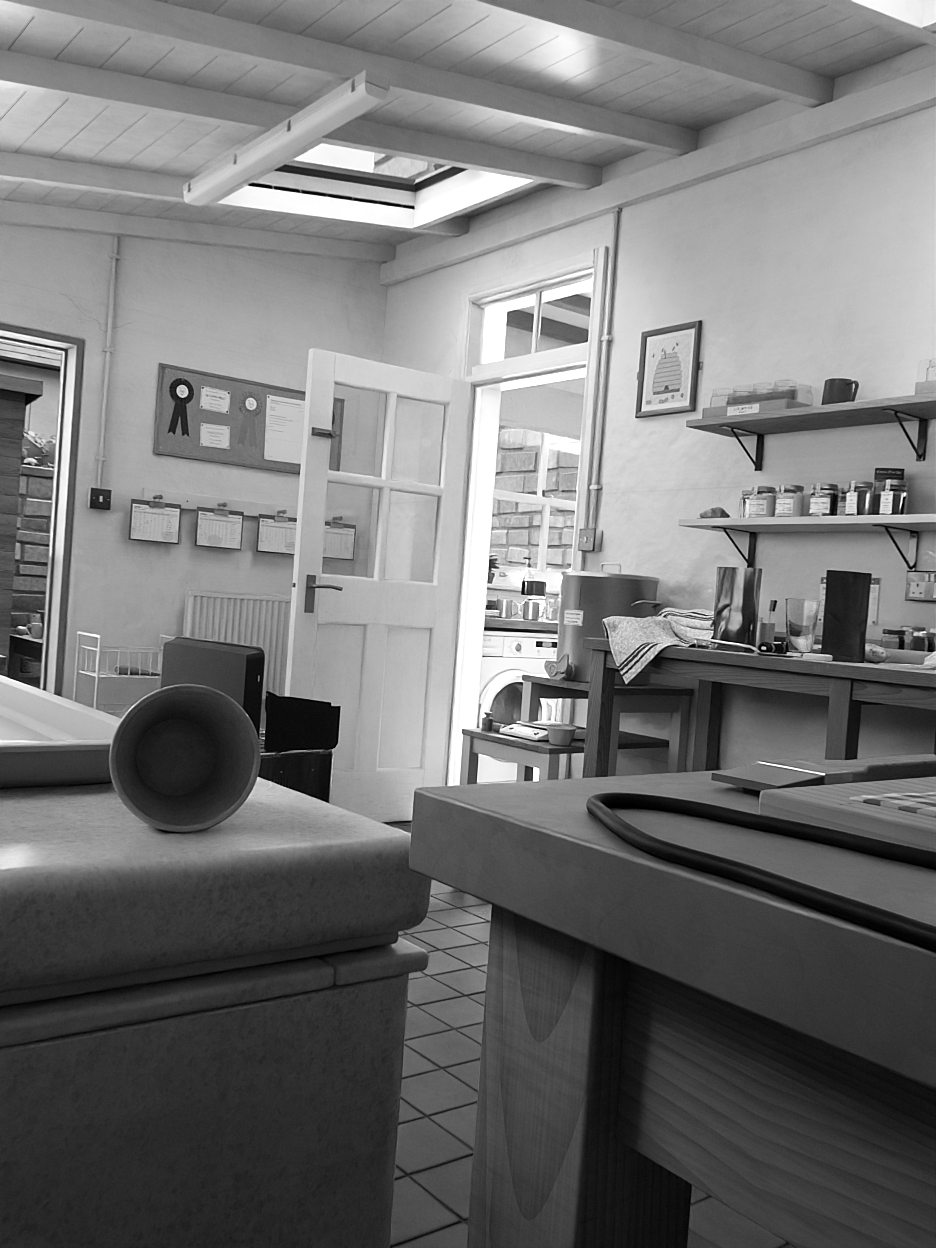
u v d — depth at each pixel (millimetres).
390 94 3384
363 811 4657
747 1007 347
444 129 3731
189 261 4820
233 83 3235
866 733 3256
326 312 5248
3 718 958
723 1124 404
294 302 5142
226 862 551
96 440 4622
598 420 4183
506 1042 476
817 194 3479
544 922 424
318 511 4450
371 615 4624
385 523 4638
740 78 3180
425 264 5109
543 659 5478
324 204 4480
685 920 369
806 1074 377
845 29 3067
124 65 3064
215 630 4941
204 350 4889
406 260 5237
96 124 3515
